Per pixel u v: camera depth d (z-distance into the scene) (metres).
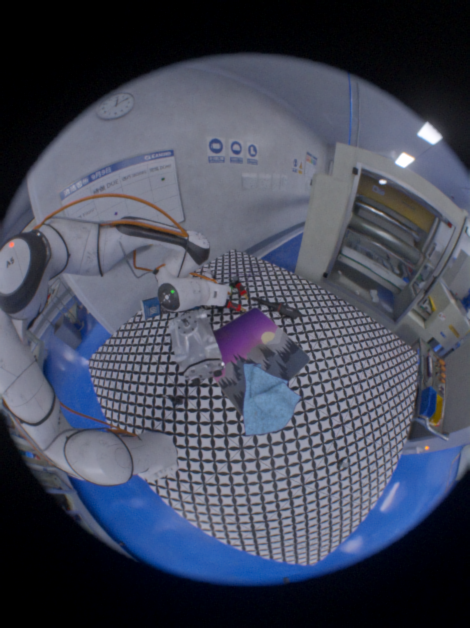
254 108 0.556
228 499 0.257
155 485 0.249
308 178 2.380
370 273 1.075
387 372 0.512
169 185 0.824
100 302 0.870
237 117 0.609
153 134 0.373
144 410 0.434
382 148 0.803
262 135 0.973
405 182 0.267
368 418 0.403
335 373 0.539
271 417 0.429
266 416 0.451
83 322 1.724
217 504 0.239
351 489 0.225
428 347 0.593
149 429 0.392
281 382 0.524
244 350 0.610
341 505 0.185
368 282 1.176
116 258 0.201
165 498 0.220
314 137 1.494
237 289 0.788
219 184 1.184
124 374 0.513
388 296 1.071
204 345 0.477
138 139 0.330
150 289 1.280
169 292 0.325
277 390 0.482
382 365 0.537
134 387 0.485
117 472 0.086
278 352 0.604
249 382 0.524
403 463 0.523
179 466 0.322
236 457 0.364
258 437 0.409
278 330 0.669
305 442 0.388
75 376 1.127
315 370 0.553
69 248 0.106
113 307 1.004
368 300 1.018
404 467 0.477
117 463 0.098
